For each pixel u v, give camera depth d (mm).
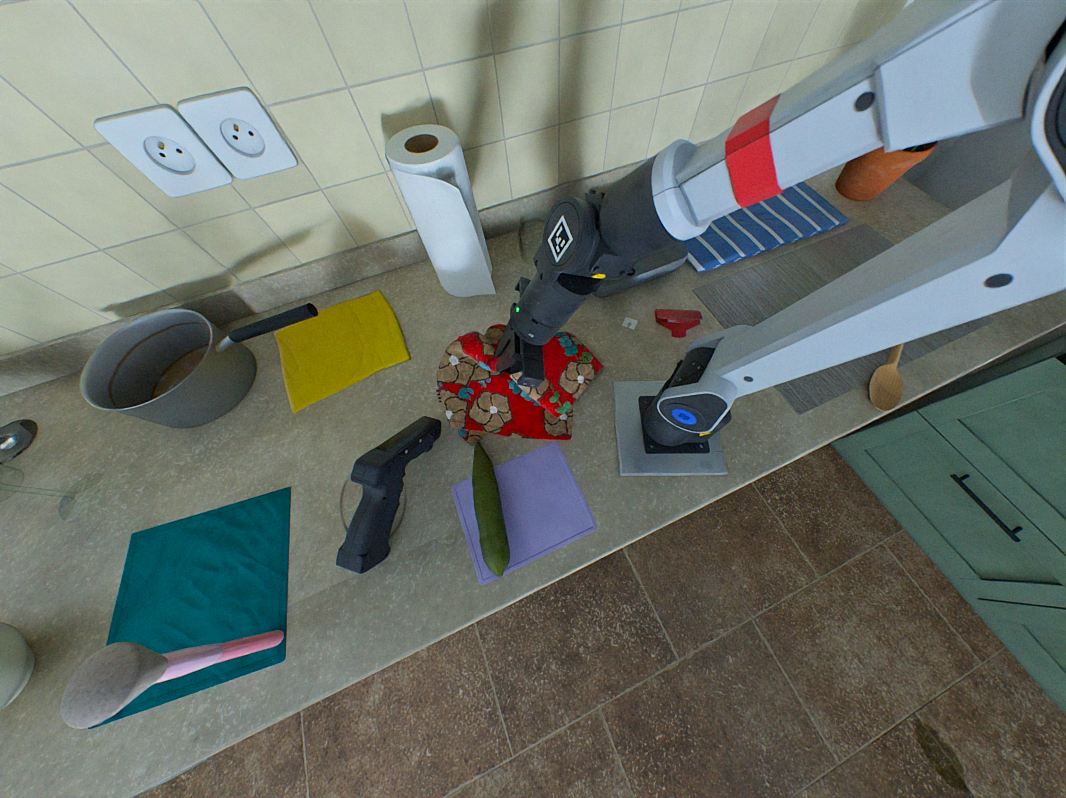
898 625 1108
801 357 231
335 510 440
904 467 1105
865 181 643
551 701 1049
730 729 1008
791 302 566
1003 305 151
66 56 314
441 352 546
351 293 609
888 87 121
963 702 1019
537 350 375
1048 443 787
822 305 215
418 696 1064
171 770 334
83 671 230
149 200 420
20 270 425
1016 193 139
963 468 951
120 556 423
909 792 939
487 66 445
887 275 180
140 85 345
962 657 1067
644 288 593
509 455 466
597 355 534
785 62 614
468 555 412
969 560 1032
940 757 968
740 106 652
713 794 949
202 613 392
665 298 582
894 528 1237
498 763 990
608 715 1030
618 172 654
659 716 1026
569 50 467
